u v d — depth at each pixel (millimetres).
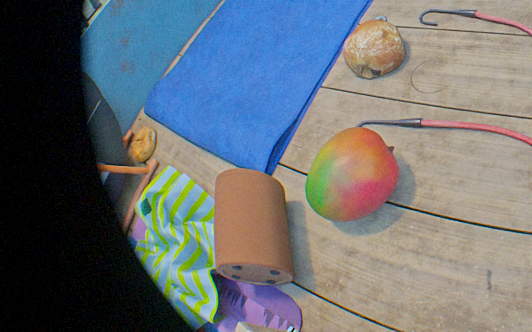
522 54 531
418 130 463
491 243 345
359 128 391
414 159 433
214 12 816
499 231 354
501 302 296
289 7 725
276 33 668
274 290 307
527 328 271
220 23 753
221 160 459
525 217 361
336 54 592
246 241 273
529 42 546
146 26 593
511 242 343
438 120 458
